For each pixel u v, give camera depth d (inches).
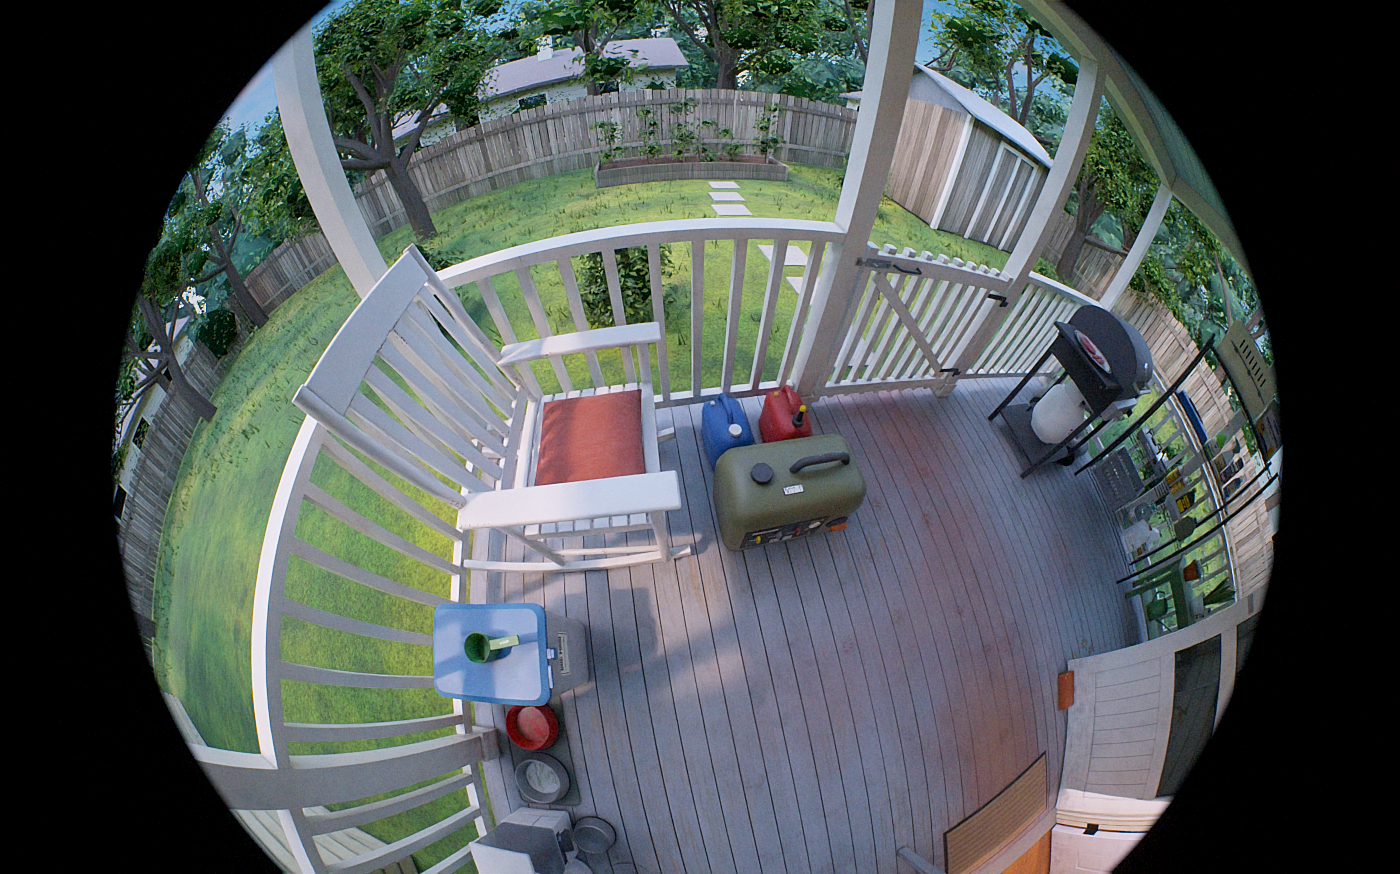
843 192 31.08
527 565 45.53
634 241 31.70
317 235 130.13
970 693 35.77
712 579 48.05
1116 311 115.13
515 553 49.16
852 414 64.57
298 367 81.85
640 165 157.15
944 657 39.78
